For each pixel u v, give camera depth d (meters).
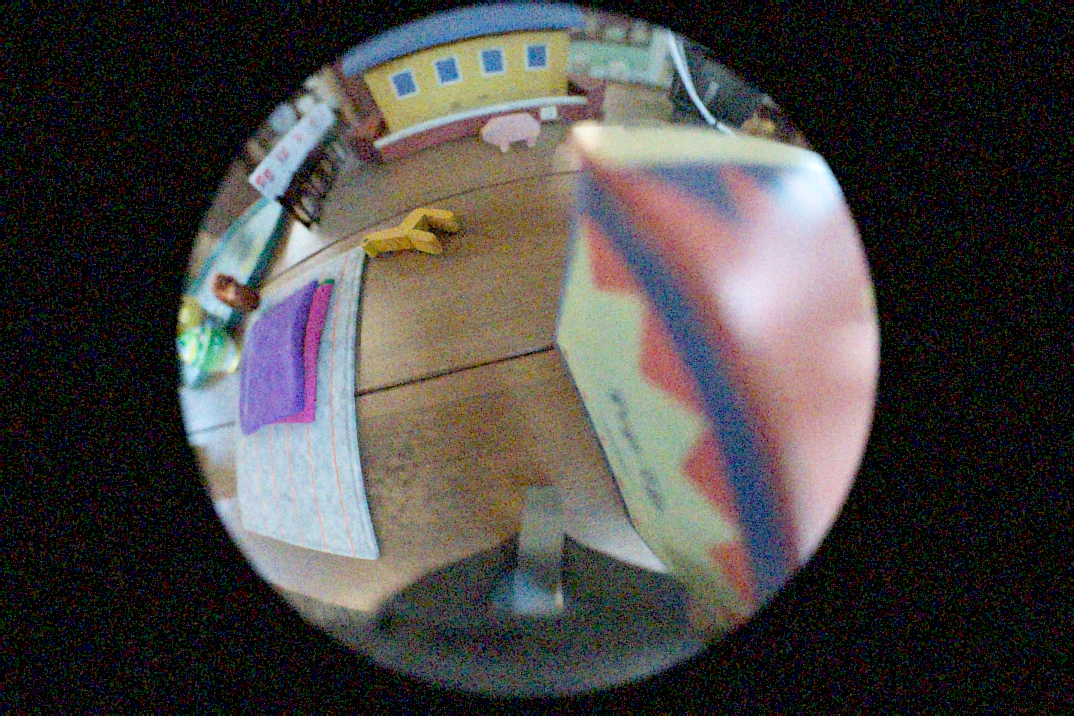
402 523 0.124
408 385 0.154
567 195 0.198
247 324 0.189
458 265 0.179
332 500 0.124
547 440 0.138
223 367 0.153
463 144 0.245
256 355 0.148
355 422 0.145
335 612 0.580
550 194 0.199
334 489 0.127
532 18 0.114
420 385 0.152
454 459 0.137
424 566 0.115
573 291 0.075
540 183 0.206
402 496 0.130
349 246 0.201
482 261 0.179
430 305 0.170
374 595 0.105
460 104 0.212
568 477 0.130
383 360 0.160
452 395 0.149
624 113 0.267
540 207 0.194
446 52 0.141
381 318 0.170
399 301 0.174
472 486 0.132
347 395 0.148
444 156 0.238
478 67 0.169
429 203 0.210
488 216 0.194
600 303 0.058
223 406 0.157
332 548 0.112
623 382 0.062
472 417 0.144
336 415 0.144
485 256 0.180
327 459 0.134
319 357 0.159
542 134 0.241
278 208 0.261
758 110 0.910
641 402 0.055
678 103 0.131
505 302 0.167
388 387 0.157
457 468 0.135
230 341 0.162
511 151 0.229
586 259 0.055
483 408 0.146
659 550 0.072
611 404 0.080
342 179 0.256
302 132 0.167
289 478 0.129
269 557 0.107
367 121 0.232
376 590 0.106
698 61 0.076
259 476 0.128
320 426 0.141
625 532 0.117
